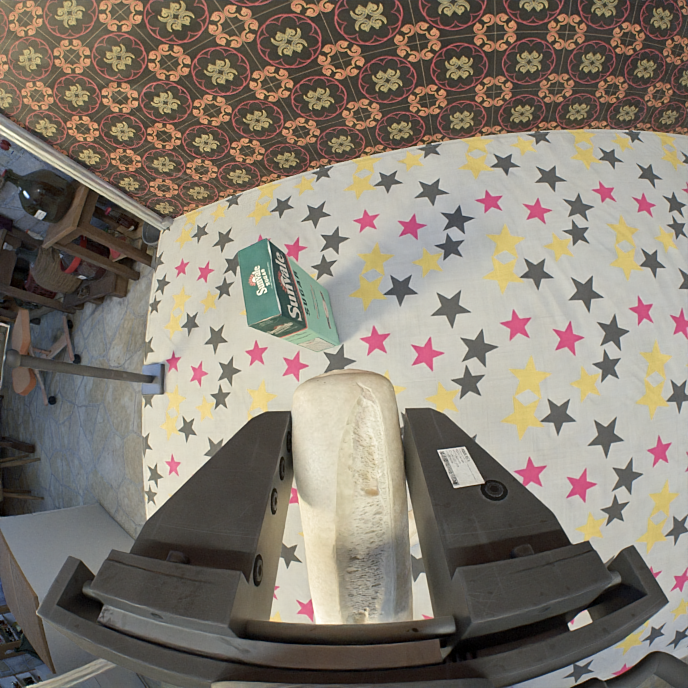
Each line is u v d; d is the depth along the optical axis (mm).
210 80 332
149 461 535
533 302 390
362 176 508
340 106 405
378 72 347
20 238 1581
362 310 461
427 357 421
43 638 676
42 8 130
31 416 2147
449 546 66
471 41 288
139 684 1234
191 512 75
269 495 83
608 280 360
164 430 535
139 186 516
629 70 261
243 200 581
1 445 1912
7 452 2319
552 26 239
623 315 346
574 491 327
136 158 444
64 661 732
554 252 391
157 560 54
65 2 143
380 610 94
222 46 284
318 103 397
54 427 1956
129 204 538
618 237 363
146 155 443
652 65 234
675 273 325
